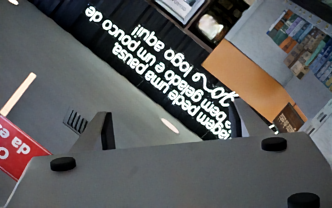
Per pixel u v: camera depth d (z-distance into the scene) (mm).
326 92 3559
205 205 146
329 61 2859
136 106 7376
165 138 7112
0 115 3198
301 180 155
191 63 8094
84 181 168
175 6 7886
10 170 3255
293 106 3933
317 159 167
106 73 7664
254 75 4239
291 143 180
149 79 8066
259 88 4256
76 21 7987
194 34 8063
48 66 6294
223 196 150
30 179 172
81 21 8002
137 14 7956
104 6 7931
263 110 4286
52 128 5041
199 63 8132
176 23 8001
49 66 6317
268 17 4169
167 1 7873
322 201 142
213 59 4214
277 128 3897
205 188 156
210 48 8069
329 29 3032
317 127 2148
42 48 6658
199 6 7876
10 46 5977
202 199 150
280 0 4149
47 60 6434
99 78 7256
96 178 169
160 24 7986
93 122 288
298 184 153
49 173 176
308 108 3624
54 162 177
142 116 7200
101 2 7932
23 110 4926
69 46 7496
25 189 166
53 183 168
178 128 7903
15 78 5376
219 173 164
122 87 7646
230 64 4222
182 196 153
